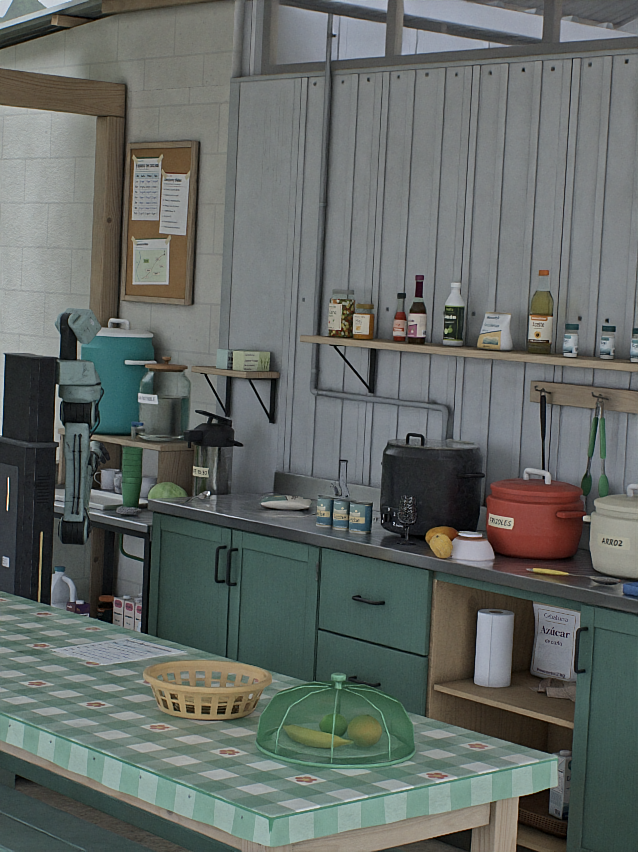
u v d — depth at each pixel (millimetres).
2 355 8584
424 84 6501
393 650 5786
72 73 8120
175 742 3874
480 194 6310
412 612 5719
